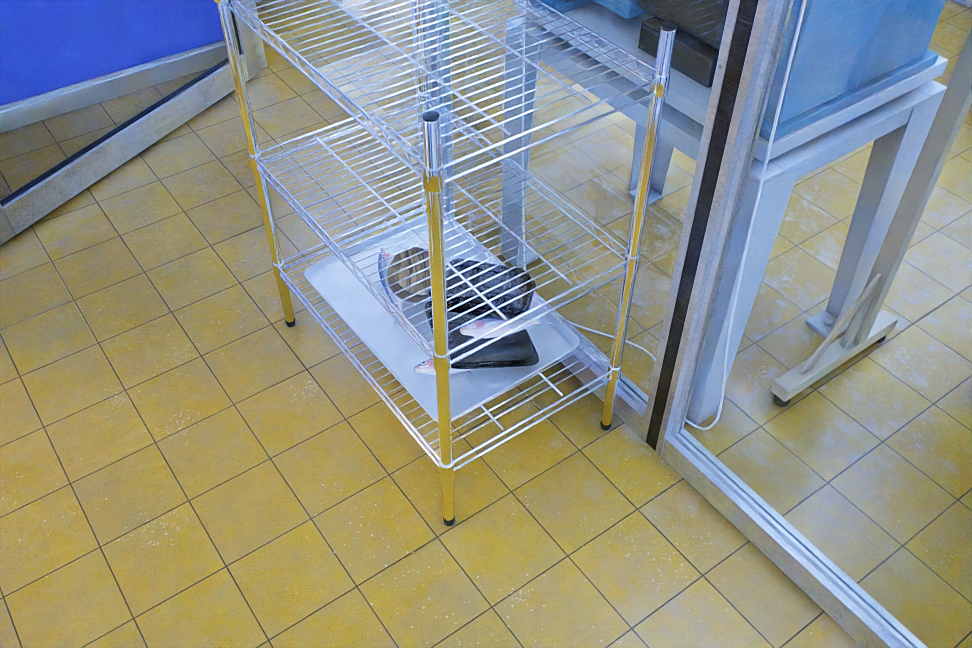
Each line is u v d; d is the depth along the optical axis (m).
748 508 1.895
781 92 1.486
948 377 2.253
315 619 1.790
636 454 2.081
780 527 1.846
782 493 2.005
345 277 2.192
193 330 2.365
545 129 3.051
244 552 1.897
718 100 1.459
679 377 1.880
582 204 2.755
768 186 1.653
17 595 1.825
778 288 2.486
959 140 3.009
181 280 2.504
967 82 1.718
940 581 1.852
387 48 3.450
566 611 1.803
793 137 1.632
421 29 2.059
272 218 2.124
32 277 2.512
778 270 2.540
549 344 2.033
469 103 1.419
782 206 1.734
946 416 2.163
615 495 2.000
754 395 2.209
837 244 2.622
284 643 1.754
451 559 1.886
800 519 1.957
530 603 1.815
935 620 1.791
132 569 1.868
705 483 1.968
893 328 2.315
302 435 2.118
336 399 2.197
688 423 2.135
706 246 1.632
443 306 1.476
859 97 1.703
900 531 1.936
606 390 2.041
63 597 1.823
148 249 2.599
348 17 3.632
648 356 2.302
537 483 2.023
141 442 2.102
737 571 1.867
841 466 2.058
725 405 2.186
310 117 3.101
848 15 1.533
